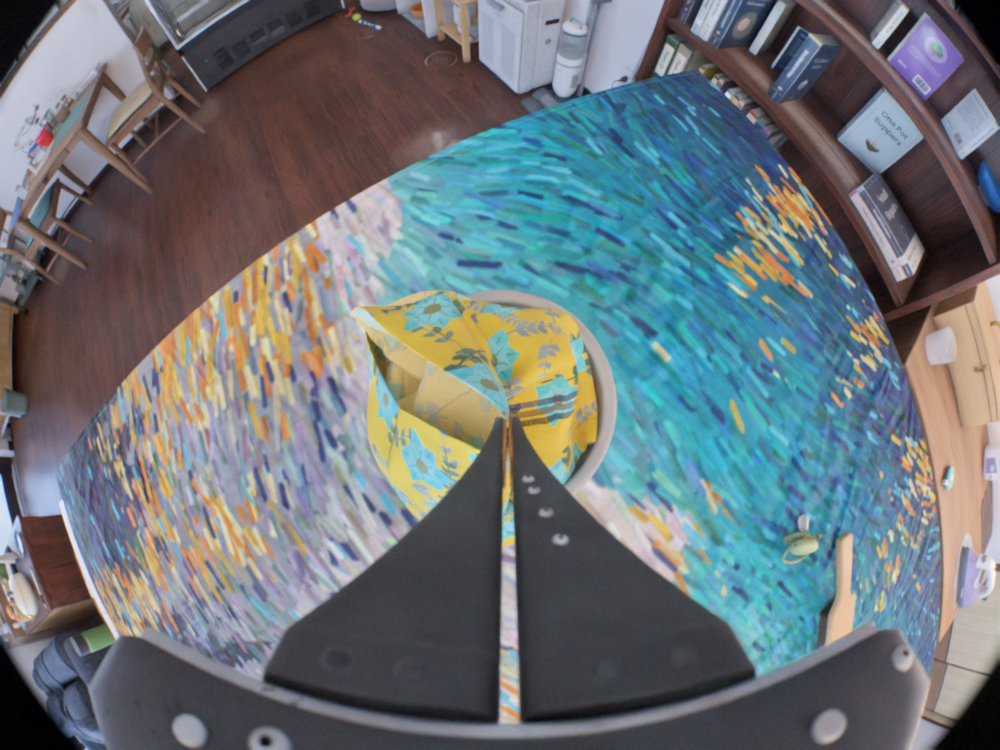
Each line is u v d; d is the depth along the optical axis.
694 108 0.438
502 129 0.415
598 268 0.385
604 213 0.397
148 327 1.196
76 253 1.263
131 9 0.929
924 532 0.331
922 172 0.401
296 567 0.323
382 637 0.051
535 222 0.392
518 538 0.085
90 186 1.311
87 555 0.293
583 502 0.344
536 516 0.090
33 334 1.161
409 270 0.380
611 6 0.914
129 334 1.188
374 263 0.380
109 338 1.181
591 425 0.293
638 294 0.381
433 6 1.305
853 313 0.390
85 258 1.256
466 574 0.070
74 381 1.132
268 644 0.302
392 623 0.055
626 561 0.071
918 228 0.488
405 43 1.484
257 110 1.403
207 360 0.358
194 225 1.282
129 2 0.839
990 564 0.221
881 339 0.386
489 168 0.404
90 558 0.293
